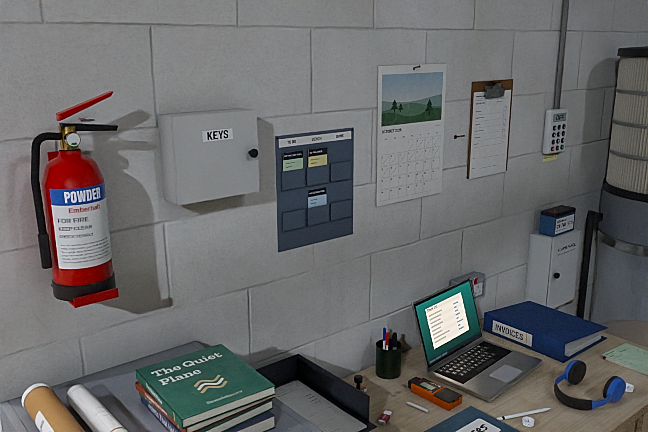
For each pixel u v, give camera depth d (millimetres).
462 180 2204
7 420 1309
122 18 1360
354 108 1826
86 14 1312
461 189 2210
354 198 1896
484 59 2150
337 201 1853
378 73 1852
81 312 1432
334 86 1763
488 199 2322
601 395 1893
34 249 1340
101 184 1273
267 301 1764
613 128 2546
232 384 1259
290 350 1854
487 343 2191
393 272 2072
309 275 1843
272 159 1680
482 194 2293
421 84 1974
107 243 1306
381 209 1978
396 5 1849
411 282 2139
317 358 1930
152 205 1490
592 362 2089
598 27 2562
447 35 2011
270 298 1769
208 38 1495
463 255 2293
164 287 1552
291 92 1676
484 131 2219
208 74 1514
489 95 2180
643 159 2384
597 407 1805
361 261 1968
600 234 2636
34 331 1374
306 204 1781
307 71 1695
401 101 1933
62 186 1222
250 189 1565
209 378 1283
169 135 1425
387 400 1874
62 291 1279
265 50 1600
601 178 2824
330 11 1704
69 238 1249
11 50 1238
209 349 1405
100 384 1427
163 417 1258
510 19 2195
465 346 2149
